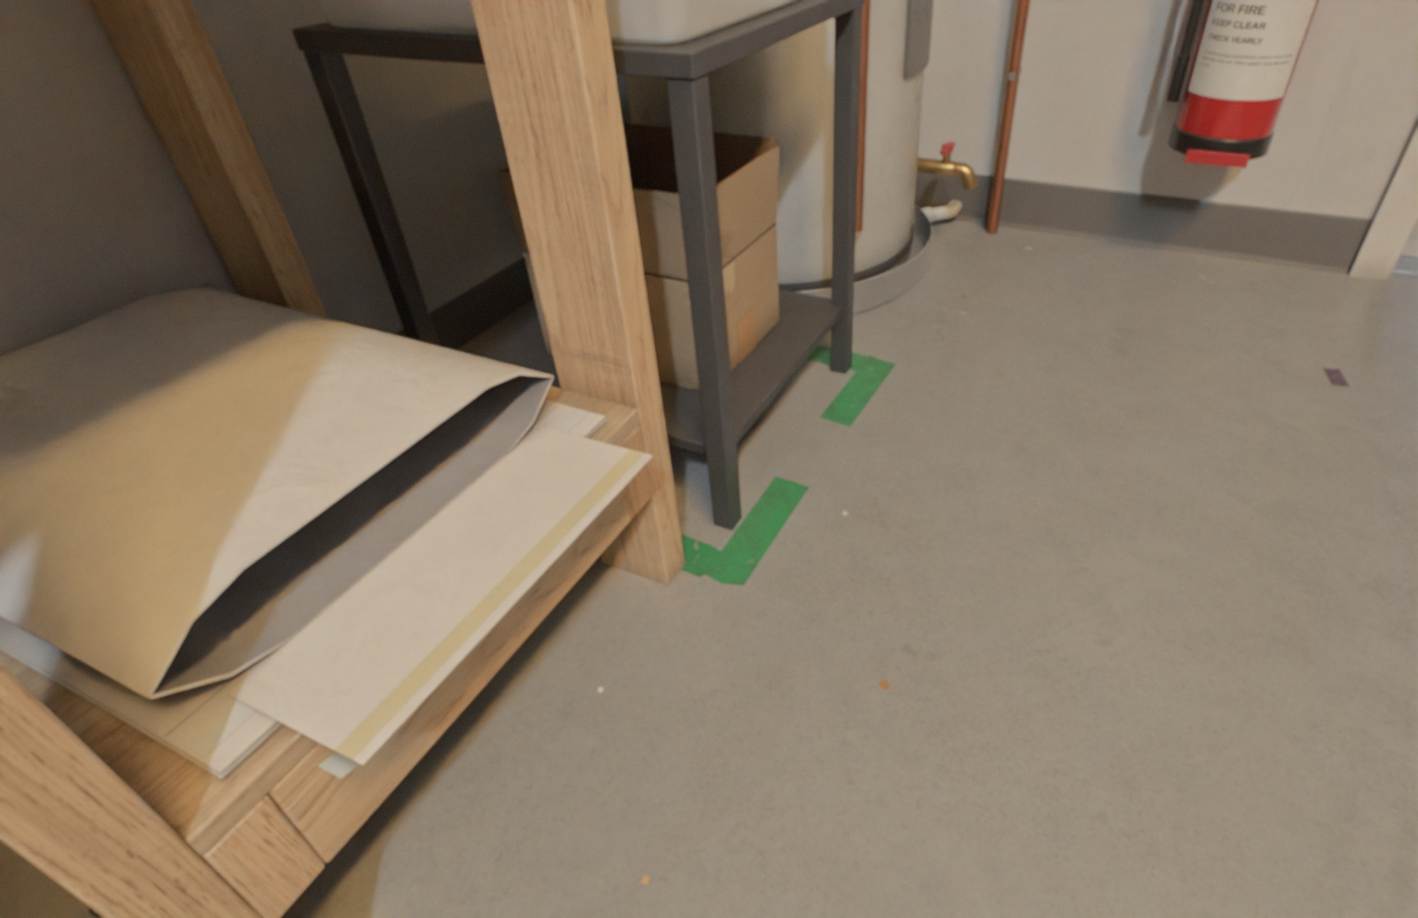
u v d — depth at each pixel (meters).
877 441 1.044
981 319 1.304
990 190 1.594
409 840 0.634
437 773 0.680
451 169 1.145
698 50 0.611
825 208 1.232
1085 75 1.406
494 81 0.570
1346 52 1.233
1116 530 0.893
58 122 0.727
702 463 1.019
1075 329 1.267
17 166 0.709
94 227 0.770
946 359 1.205
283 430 0.562
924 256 1.406
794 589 0.839
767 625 0.801
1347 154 1.305
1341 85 1.258
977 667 0.750
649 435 0.733
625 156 0.599
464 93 1.134
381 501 0.597
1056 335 1.253
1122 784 0.651
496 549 0.552
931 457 1.012
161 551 0.469
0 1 0.676
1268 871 0.593
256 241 0.818
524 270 1.333
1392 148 1.275
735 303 0.945
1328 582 0.820
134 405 0.595
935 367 1.188
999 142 1.486
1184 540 0.876
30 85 0.704
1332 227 1.370
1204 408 1.079
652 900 0.591
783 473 0.997
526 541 0.556
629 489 0.723
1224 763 0.663
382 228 0.883
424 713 0.539
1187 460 0.990
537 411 0.665
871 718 0.710
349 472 0.520
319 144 0.954
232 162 0.773
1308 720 0.692
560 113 0.561
